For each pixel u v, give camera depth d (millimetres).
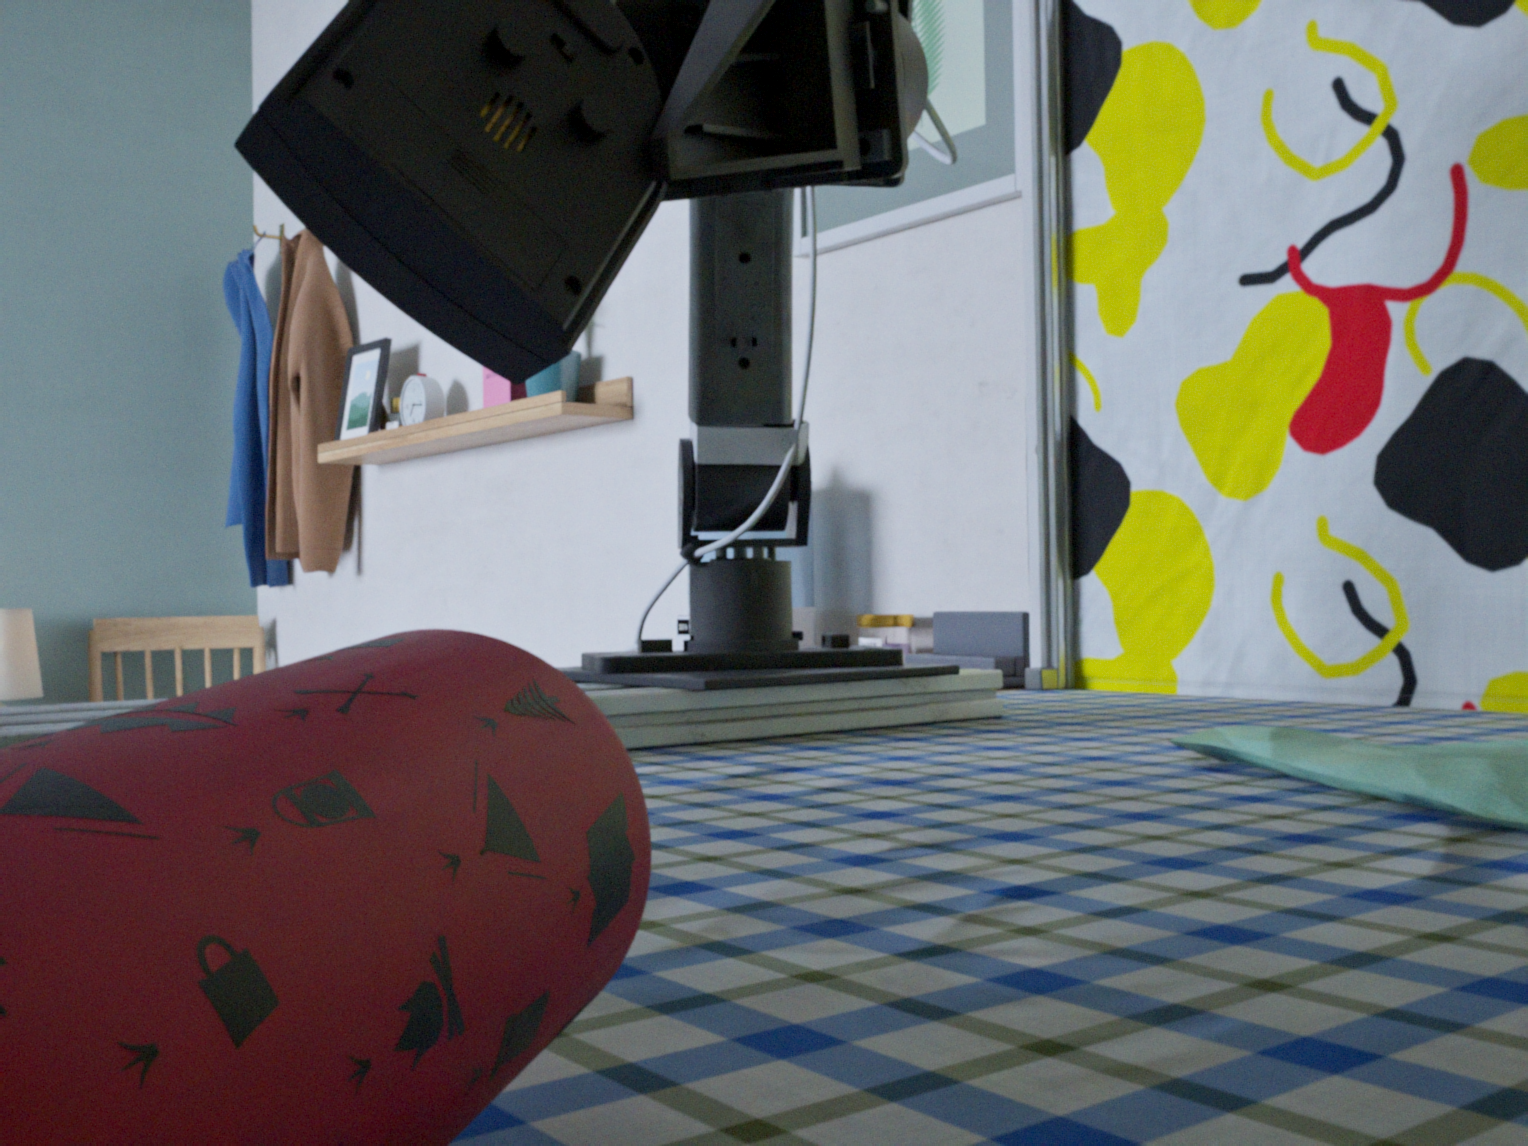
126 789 142
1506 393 952
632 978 327
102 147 3646
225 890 138
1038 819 542
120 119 3672
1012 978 322
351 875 153
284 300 3317
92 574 3610
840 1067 264
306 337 3255
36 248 3551
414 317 385
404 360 3157
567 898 192
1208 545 1130
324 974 143
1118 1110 240
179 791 146
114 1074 117
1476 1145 223
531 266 371
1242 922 372
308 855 150
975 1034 282
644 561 2443
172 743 155
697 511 899
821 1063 266
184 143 3764
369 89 353
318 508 3248
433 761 179
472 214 364
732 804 592
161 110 3732
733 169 417
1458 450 977
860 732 883
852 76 461
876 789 630
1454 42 979
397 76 359
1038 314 1237
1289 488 1075
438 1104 162
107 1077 116
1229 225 1114
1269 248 1088
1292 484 1073
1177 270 1151
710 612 915
